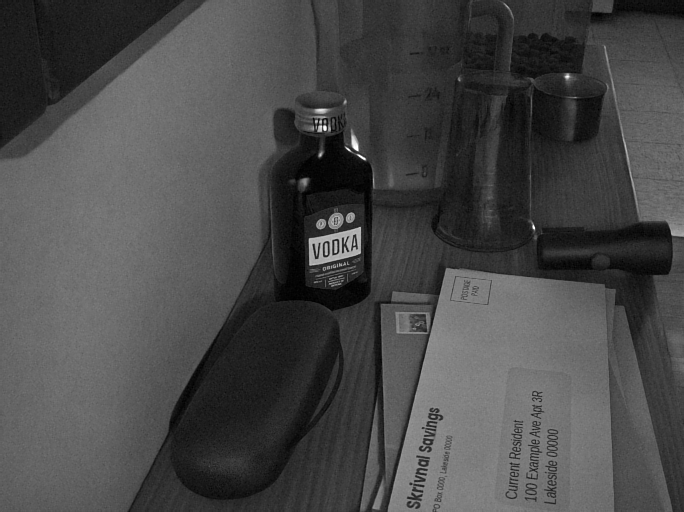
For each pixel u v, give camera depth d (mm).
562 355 569
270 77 696
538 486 473
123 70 428
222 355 535
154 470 502
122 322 452
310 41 824
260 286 663
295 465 505
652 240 653
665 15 4710
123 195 441
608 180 814
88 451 425
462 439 503
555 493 468
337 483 493
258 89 665
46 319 373
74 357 402
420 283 667
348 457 511
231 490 462
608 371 555
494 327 596
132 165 448
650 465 501
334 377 572
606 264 658
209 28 545
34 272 360
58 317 384
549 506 461
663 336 611
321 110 569
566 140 886
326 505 480
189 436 469
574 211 763
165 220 500
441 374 553
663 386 564
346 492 488
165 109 486
